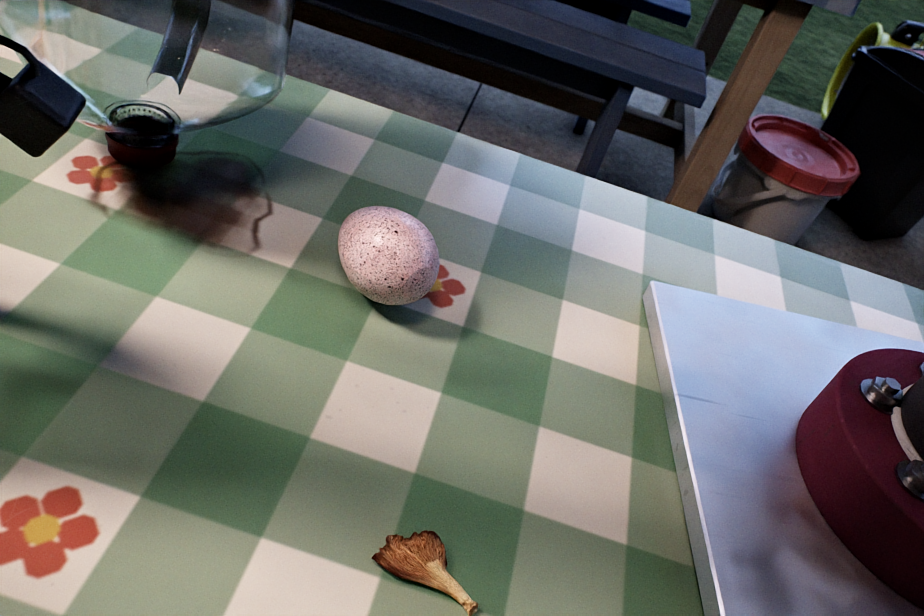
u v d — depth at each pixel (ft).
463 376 1.528
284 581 1.137
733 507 1.372
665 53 5.945
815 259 2.202
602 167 7.362
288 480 1.262
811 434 1.477
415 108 7.301
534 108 7.914
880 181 7.366
